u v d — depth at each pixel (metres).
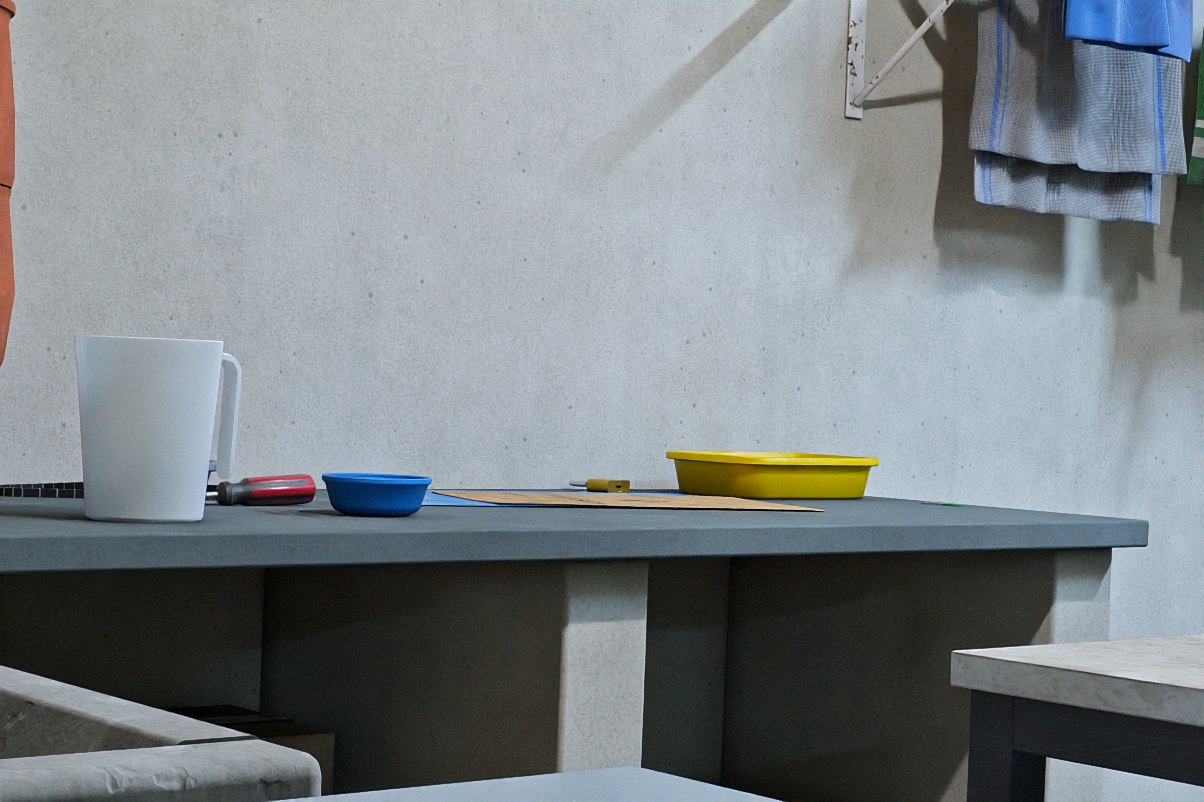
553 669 2.114
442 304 2.652
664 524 2.145
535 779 0.623
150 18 2.408
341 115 2.559
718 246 2.917
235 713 2.394
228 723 2.317
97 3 2.370
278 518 2.015
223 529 1.852
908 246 3.135
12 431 2.325
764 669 2.885
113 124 2.385
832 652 2.793
